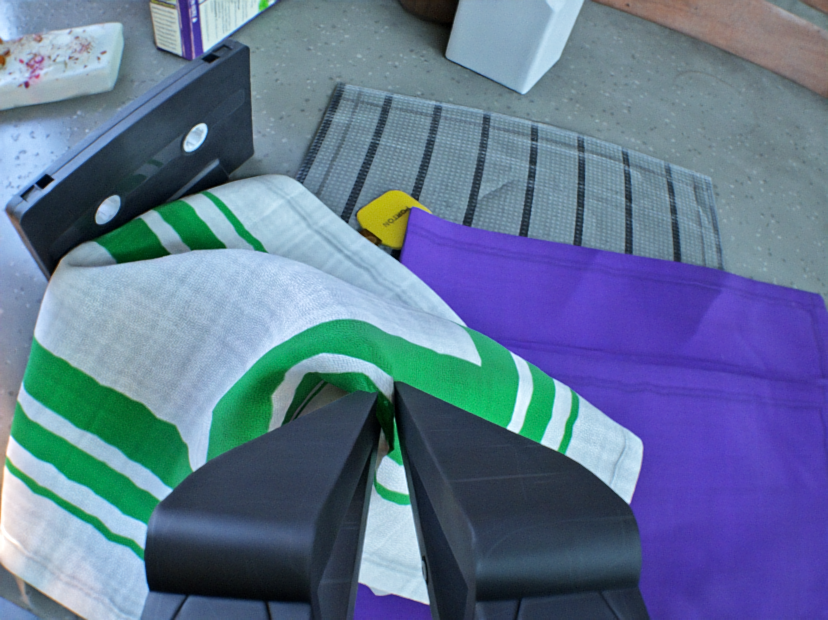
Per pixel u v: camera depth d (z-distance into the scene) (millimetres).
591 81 320
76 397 183
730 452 216
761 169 309
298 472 85
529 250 252
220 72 204
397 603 178
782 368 243
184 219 217
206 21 273
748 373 237
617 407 219
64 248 187
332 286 165
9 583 162
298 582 66
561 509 72
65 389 182
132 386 188
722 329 245
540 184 273
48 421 180
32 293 215
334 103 279
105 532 175
